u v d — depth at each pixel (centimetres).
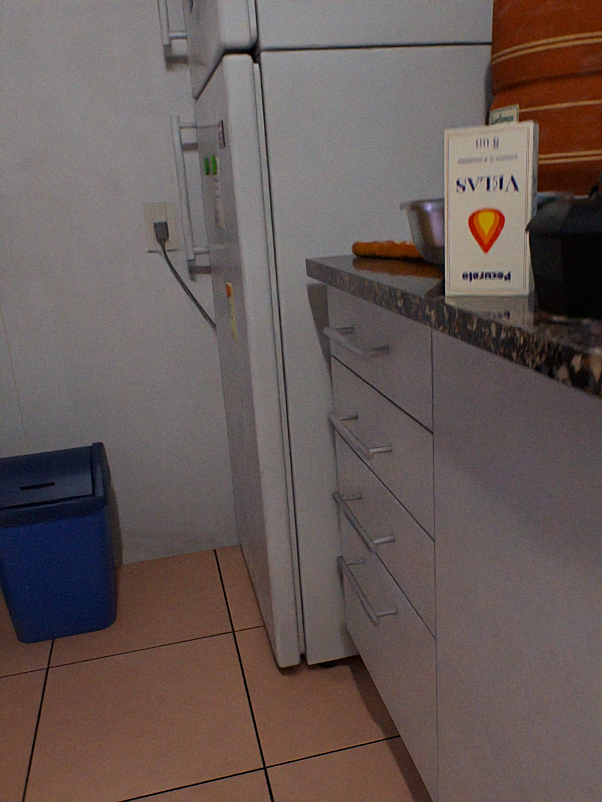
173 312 186.9
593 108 94.9
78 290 179.9
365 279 88.6
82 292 180.2
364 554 120.2
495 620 72.1
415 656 99.8
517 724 70.2
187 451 198.2
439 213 76.6
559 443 56.1
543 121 97.8
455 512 78.7
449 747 90.7
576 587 56.4
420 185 126.0
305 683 148.7
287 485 137.4
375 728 135.1
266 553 141.4
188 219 172.7
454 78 122.3
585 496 53.5
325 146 120.4
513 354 54.5
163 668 156.7
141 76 169.9
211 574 194.5
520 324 54.4
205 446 199.1
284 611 143.6
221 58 121.4
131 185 176.0
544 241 55.3
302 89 117.1
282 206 121.5
